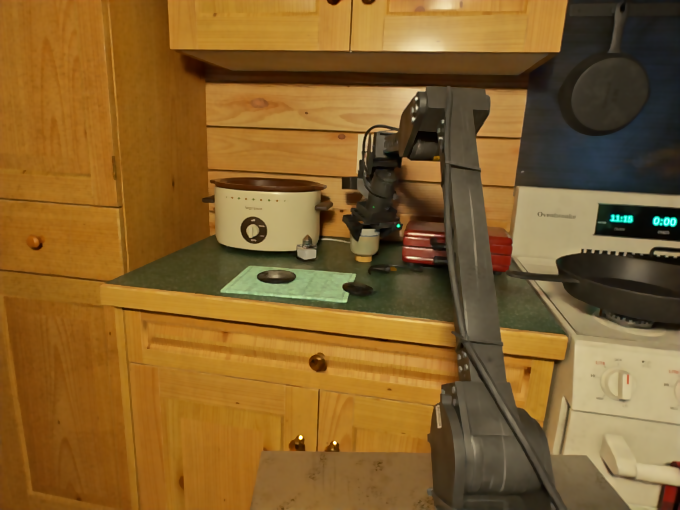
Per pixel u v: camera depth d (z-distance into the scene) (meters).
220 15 0.997
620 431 0.692
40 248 1.080
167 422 0.974
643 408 0.677
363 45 0.953
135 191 1.070
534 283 0.984
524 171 1.248
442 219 1.305
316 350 0.859
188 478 0.990
